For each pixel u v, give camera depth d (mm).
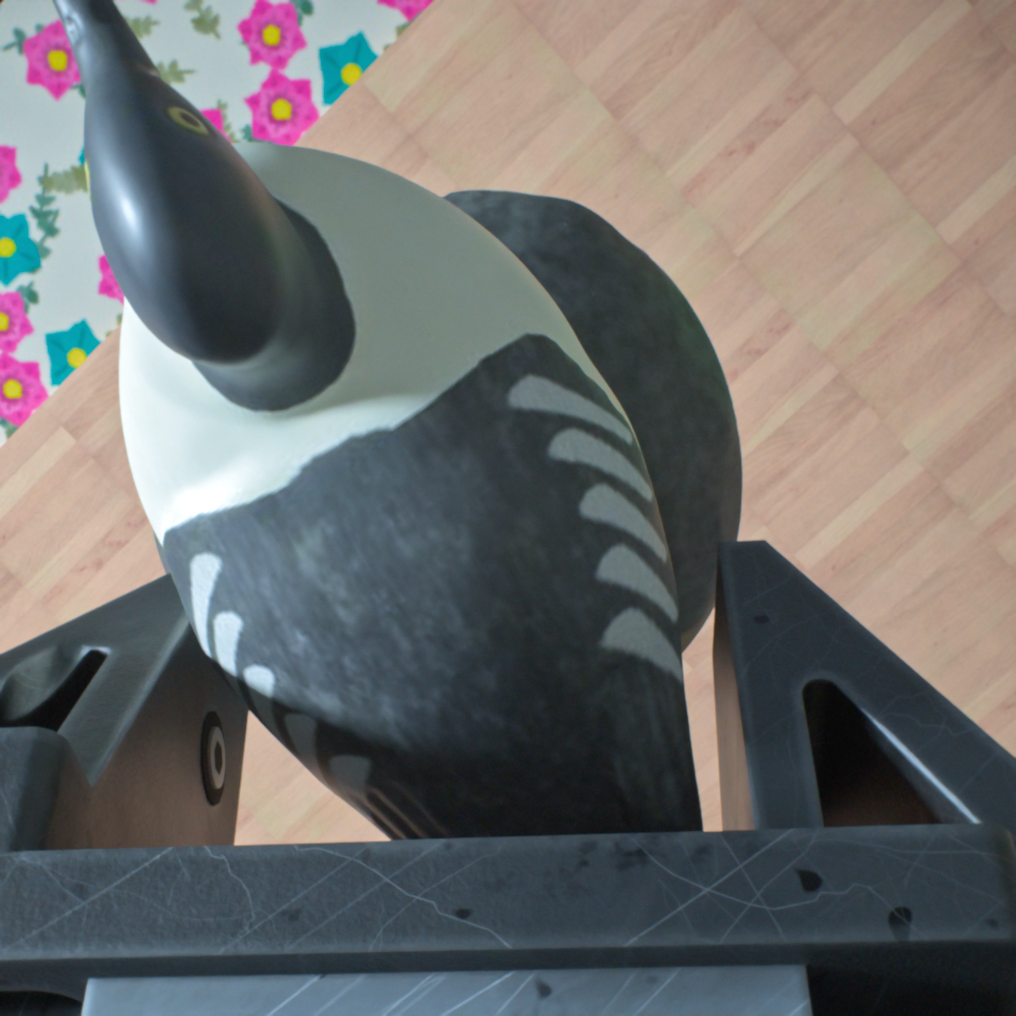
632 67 426
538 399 113
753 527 454
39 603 474
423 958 85
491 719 117
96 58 100
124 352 117
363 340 110
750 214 433
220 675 125
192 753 128
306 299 104
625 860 86
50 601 474
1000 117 423
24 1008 96
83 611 474
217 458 114
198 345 97
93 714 113
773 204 432
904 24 419
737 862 85
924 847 84
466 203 148
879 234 432
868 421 444
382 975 86
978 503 448
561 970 85
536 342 113
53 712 124
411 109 433
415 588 112
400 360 111
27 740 96
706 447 148
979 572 452
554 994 84
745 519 453
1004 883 83
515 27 426
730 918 83
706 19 422
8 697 121
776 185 431
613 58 426
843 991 86
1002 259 431
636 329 143
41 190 448
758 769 119
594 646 116
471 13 426
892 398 442
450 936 84
